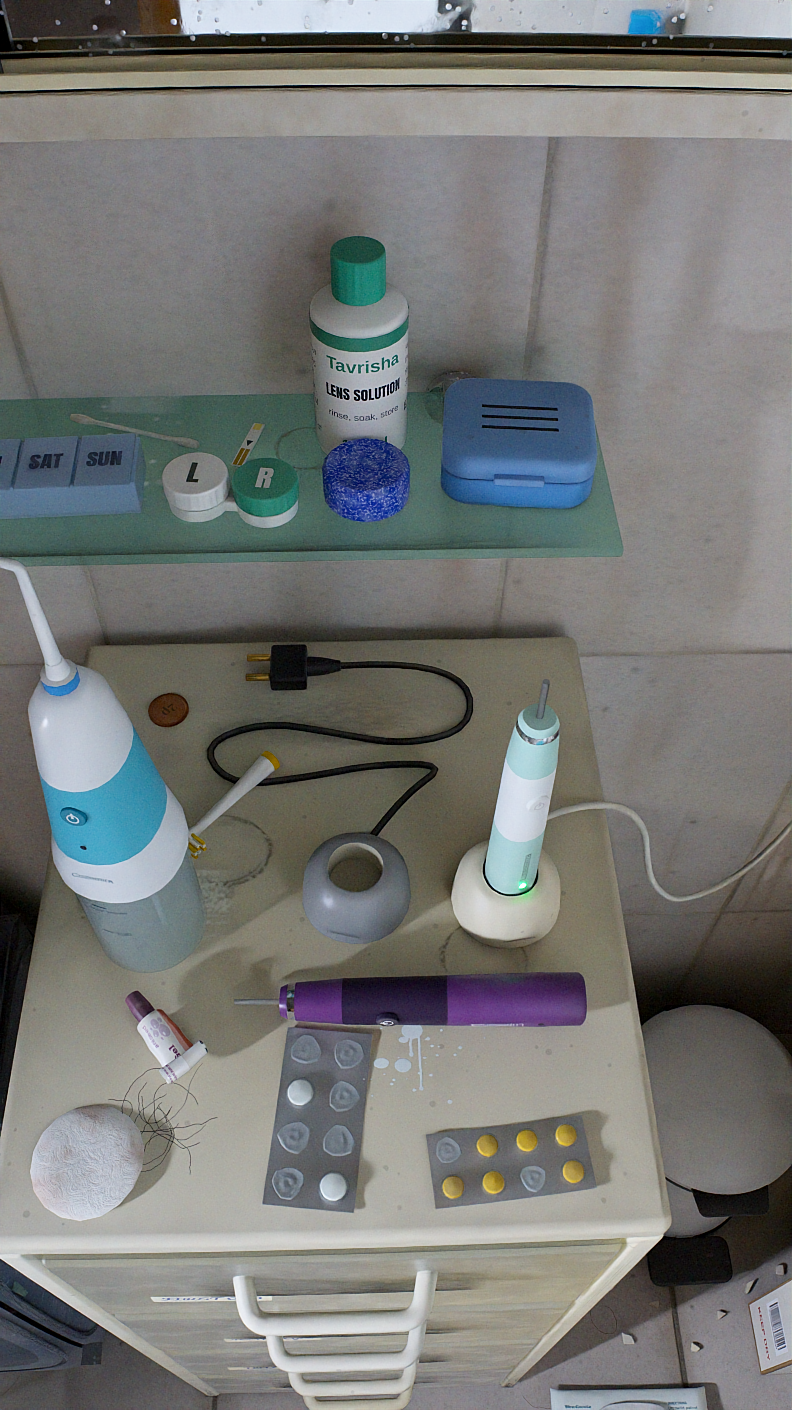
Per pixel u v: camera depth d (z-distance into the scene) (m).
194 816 0.658
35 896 1.058
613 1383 1.174
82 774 0.456
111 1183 0.525
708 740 0.884
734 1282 1.237
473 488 0.523
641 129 0.349
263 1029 0.579
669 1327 1.208
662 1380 1.176
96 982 0.593
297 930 0.614
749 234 0.535
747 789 0.945
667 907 1.121
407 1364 0.715
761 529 0.697
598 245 0.538
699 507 0.681
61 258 0.533
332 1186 0.526
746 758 0.906
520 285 0.554
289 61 0.341
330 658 0.735
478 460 0.511
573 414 0.531
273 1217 0.521
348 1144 0.542
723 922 1.153
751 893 1.103
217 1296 0.617
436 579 0.725
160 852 0.517
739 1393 1.168
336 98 0.339
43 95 0.334
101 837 0.486
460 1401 1.163
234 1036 0.576
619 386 0.606
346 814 0.661
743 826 0.995
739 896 1.107
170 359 0.583
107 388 0.596
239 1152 0.540
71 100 0.336
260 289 0.551
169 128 0.344
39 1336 1.010
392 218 0.523
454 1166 0.536
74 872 0.511
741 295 0.562
